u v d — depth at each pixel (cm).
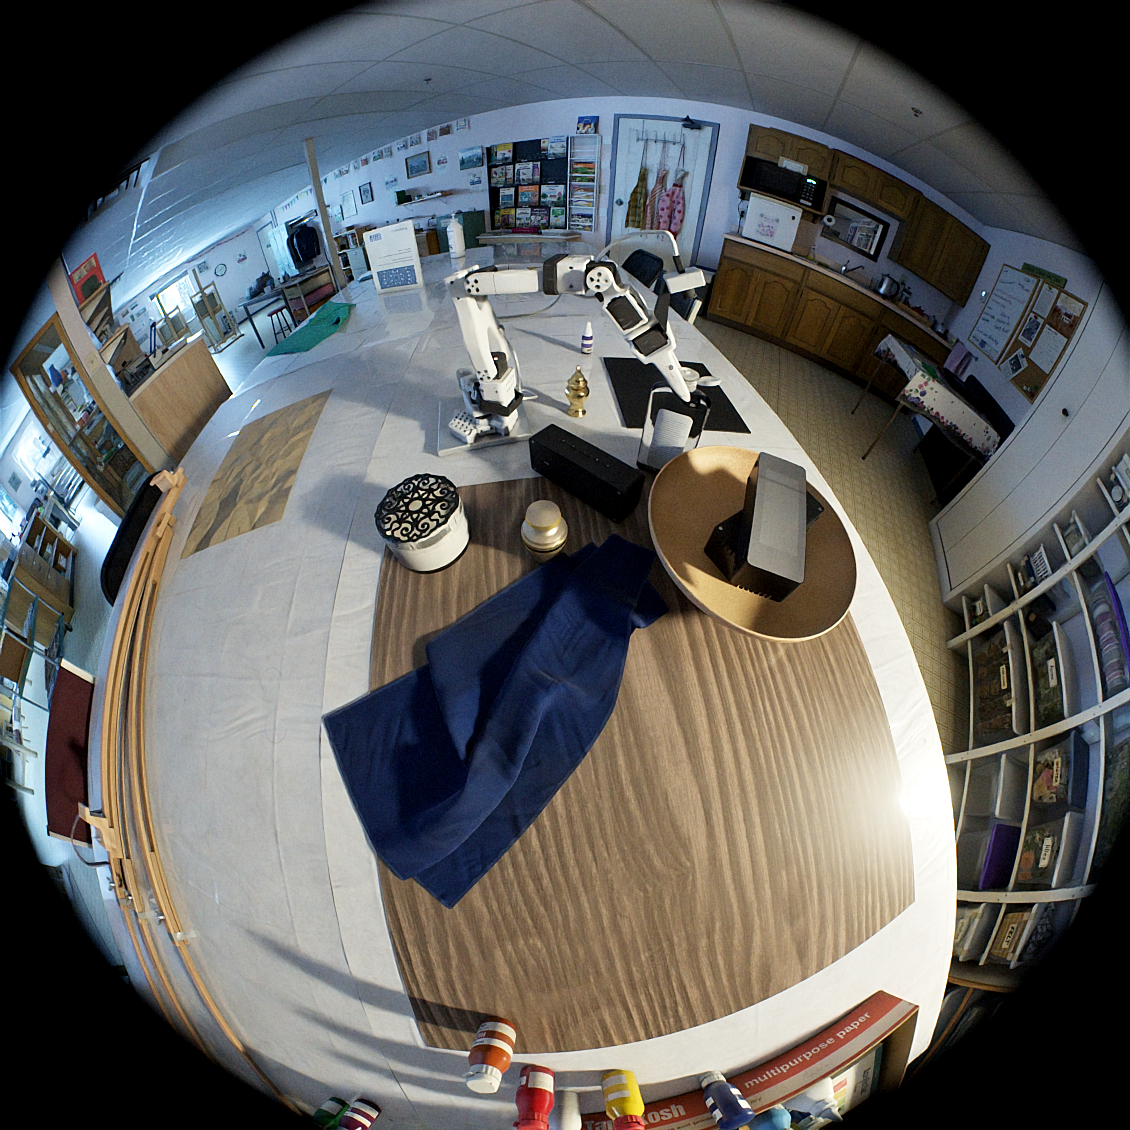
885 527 144.5
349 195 264.3
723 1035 12.3
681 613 37.1
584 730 30.7
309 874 20.6
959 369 139.6
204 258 254.7
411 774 27.7
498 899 22.3
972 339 117.6
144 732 22.9
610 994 16.9
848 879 20.9
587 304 86.5
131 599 29.7
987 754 59.9
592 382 60.6
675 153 164.2
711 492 41.9
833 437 182.0
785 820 25.6
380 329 81.2
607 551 40.0
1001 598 88.3
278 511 43.8
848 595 31.5
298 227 308.3
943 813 22.2
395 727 29.8
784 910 20.4
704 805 27.1
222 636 32.9
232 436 57.0
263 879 18.7
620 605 35.1
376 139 156.9
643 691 32.8
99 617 94.8
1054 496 49.4
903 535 142.8
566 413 54.9
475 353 35.5
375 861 22.9
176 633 32.0
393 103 82.6
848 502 151.4
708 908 21.6
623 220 248.2
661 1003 15.9
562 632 35.3
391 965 16.8
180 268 216.0
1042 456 55.4
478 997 16.0
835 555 35.8
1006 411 94.7
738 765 28.9
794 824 25.3
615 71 72.5
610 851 25.1
